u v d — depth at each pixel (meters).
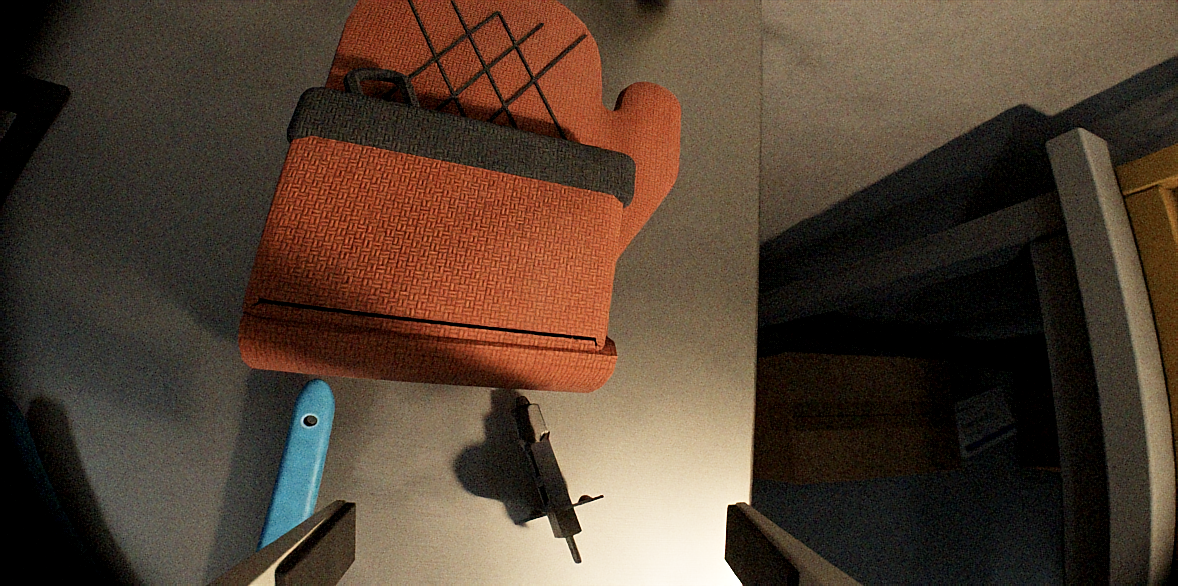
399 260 0.125
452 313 0.125
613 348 0.139
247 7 0.174
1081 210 0.360
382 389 0.151
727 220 0.218
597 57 0.193
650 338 0.187
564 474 0.161
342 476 0.140
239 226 0.151
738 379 0.195
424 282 0.125
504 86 0.173
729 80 0.246
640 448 0.173
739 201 0.224
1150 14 0.317
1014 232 0.437
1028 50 0.371
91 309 0.129
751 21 0.268
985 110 0.444
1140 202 0.349
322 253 0.119
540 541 0.152
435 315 0.123
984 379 1.119
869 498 0.913
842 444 0.754
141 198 0.143
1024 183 0.550
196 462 0.128
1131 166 0.359
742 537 0.103
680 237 0.207
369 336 0.117
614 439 0.171
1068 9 0.329
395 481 0.144
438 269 0.127
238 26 0.170
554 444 0.163
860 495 0.908
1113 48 0.354
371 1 0.166
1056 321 0.390
